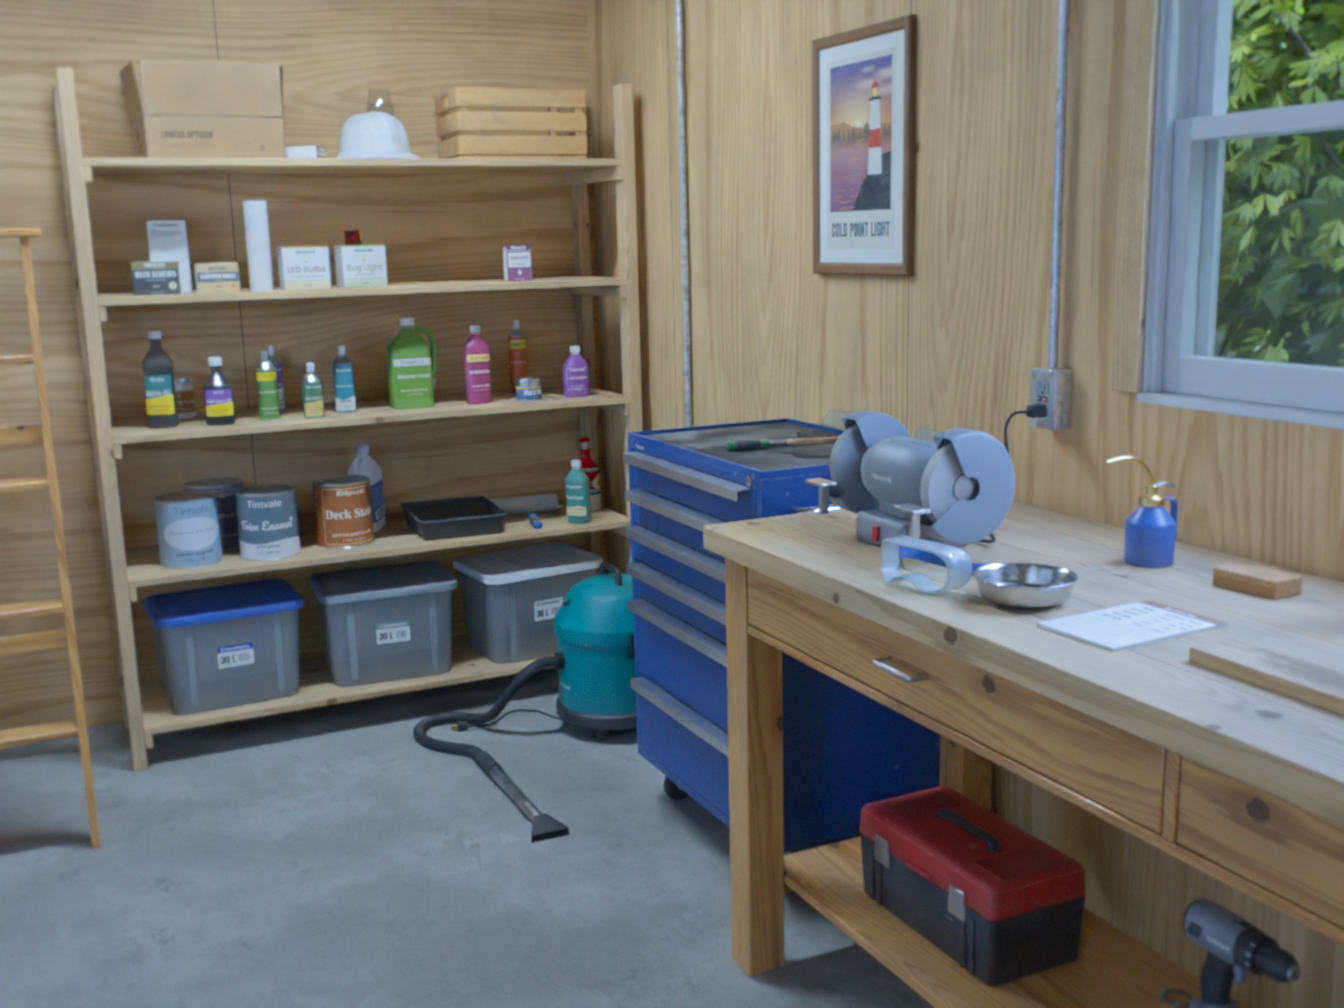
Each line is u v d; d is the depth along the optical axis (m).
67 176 3.473
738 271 3.695
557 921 2.892
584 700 3.889
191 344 4.084
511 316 4.506
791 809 2.900
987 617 1.909
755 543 2.402
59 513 3.263
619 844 3.252
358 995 2.626
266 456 4.237
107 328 3.975
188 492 3.918
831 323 3.295
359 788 3.625
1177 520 2.212
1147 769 1.607
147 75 3.548
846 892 2.574
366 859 3.206
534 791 3.577
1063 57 2.447
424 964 2.733
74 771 3.793
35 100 3.793
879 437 2.440
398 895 3.025
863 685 2.166
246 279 4.120
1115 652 1.738
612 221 4.442
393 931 2.867
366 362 4.322
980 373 2.796
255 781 3.690
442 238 4.360
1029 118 2.579
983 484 2.208
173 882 3.113
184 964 2.755
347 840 3.311
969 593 2.037
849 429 2.445
